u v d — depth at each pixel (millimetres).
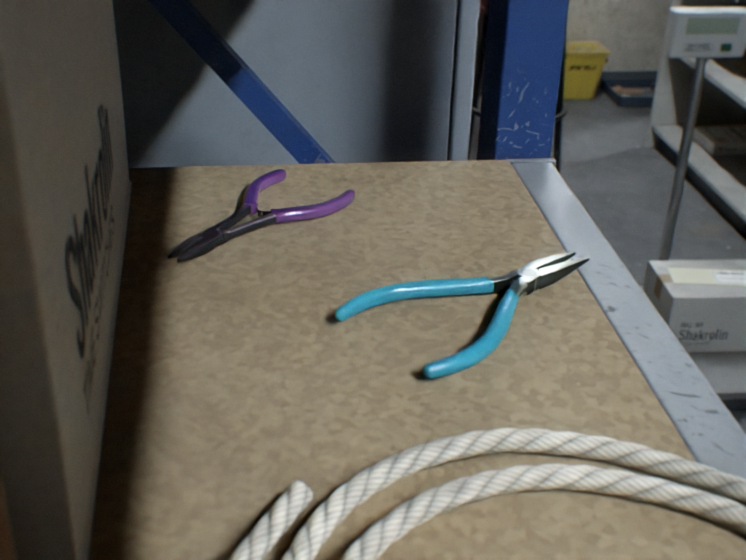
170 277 534
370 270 547
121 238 553
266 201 621
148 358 467
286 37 764
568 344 488
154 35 752
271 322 498
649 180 4133
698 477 392
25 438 316
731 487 384
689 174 4153
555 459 411
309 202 621
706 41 2829
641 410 442
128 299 513
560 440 408
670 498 383
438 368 453
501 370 467
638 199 3965
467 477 386
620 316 514
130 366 461
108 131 499
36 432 316
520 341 489
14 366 303
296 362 468
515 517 381
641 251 3575
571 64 4875
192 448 411
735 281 2846
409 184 649
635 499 392
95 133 442
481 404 443
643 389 456
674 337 498
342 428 425
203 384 450
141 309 505
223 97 781
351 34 769
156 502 383
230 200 620
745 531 372
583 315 512
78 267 370
